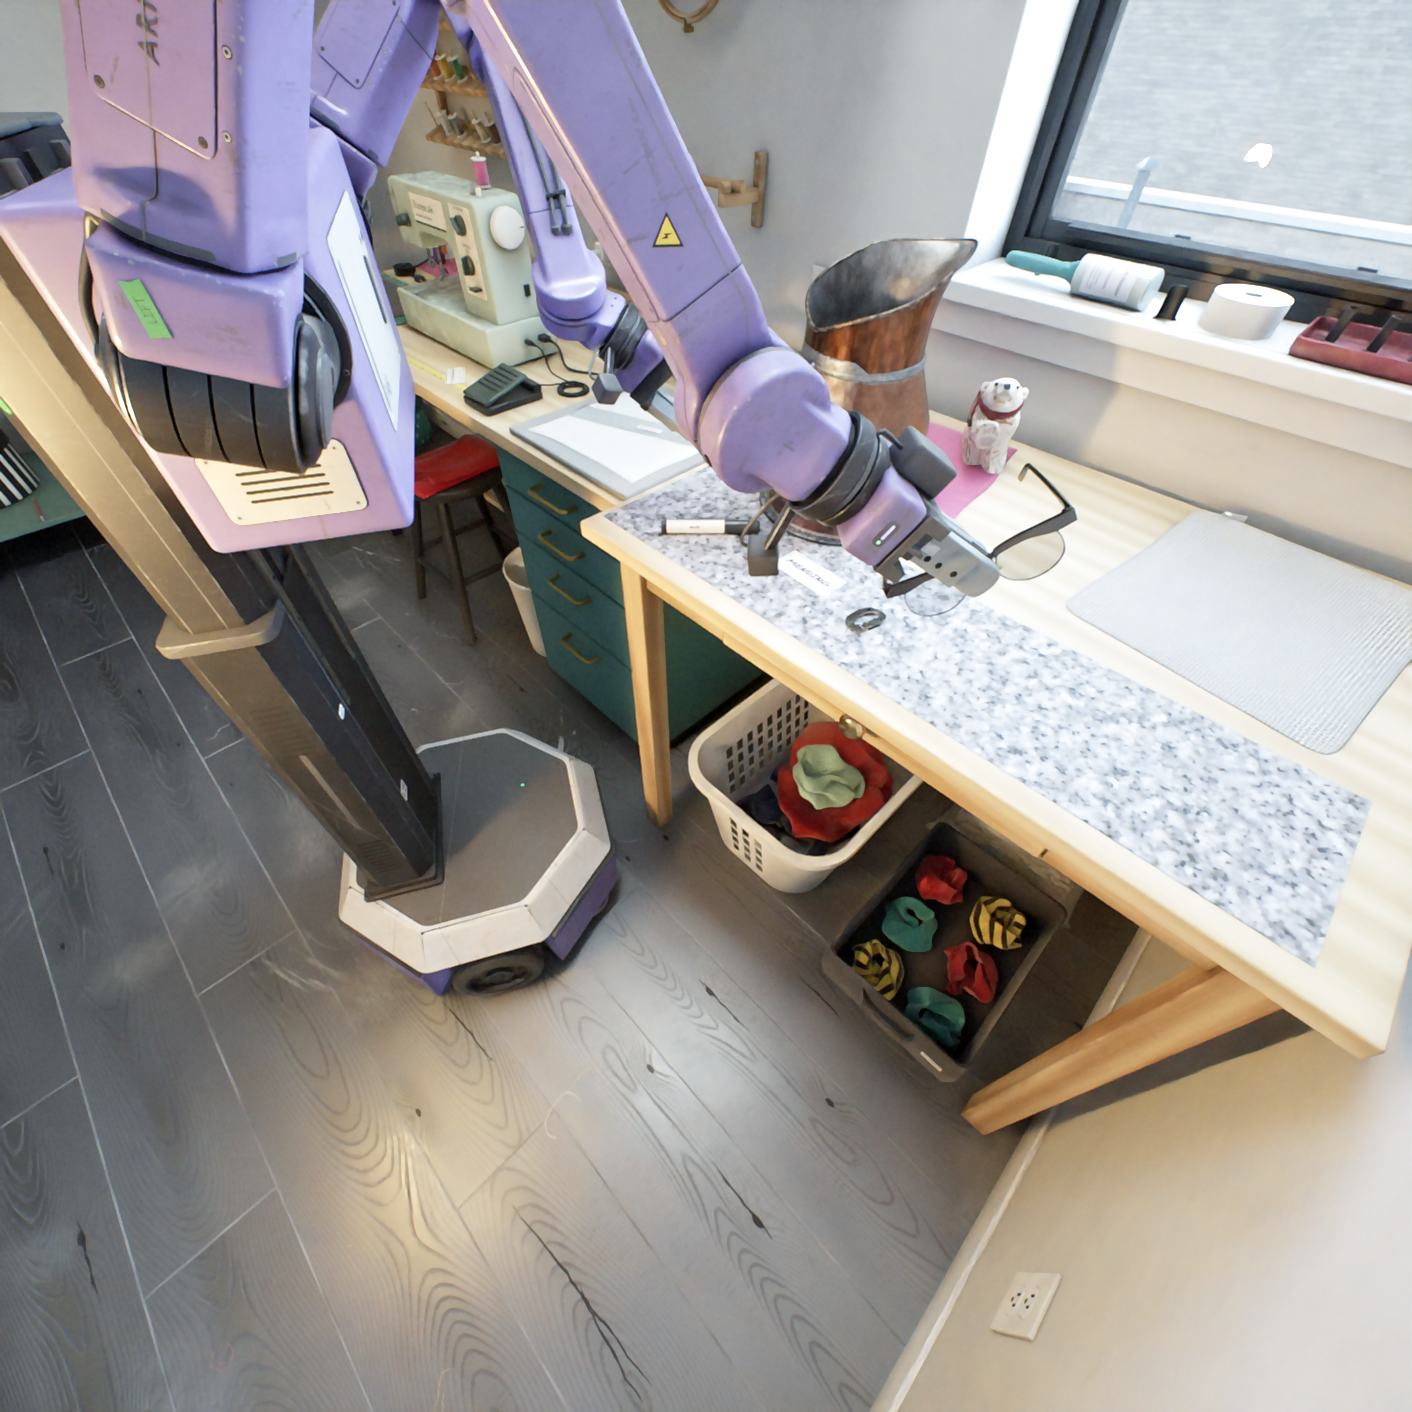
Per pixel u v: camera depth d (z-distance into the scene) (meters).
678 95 1.198
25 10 1.822
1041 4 0.819
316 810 0.887
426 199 1.247
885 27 0.916
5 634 1.873
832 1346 0.901
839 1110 1.094
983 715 0.646
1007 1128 1.080
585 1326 0.912
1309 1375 0.367
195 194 0.300
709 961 1.262
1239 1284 0.458
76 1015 1.179
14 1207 0.992
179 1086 1.105
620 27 0.258
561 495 1.158
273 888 1.352
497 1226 0.985
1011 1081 0.934
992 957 1.271
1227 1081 0.651
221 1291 0.931
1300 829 0.561
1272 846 0.549
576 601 1.285
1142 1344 0.503
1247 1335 0.422
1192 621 0.751
